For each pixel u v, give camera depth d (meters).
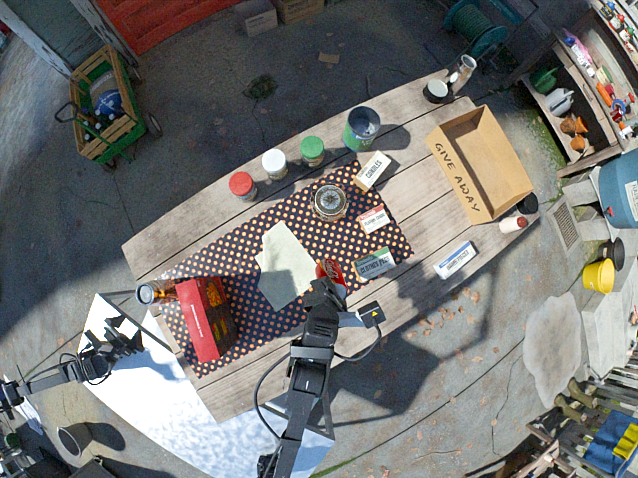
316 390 0.451
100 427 1.564
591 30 0.801
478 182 0.916
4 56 1.994
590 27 0.784
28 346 1.605
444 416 1.605
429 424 1.601
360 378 1.632
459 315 1.667
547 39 1.097
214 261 0.890
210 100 1.784
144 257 0.890
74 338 1.628
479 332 1.657
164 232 0.898
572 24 0.965
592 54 0.953
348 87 1.796
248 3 1.677
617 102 0.865
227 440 0.929
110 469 1.521
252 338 0.870
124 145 1.494
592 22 0.721
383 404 1.616
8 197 1.721
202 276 0.885
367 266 0.840
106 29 1.259
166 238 0.896
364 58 1.822
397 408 1.613
